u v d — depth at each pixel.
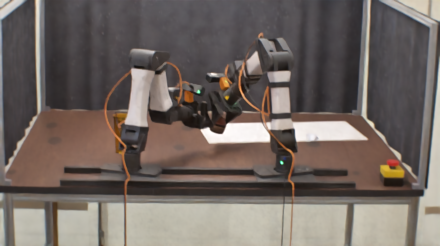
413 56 3.314
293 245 4.467
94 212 4.391
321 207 4.424
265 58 3.148
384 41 3.778
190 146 3.583
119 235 4.419
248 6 4.052
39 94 4.250
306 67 4.130
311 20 4.076
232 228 4.432
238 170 3.240
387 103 3.751
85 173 3.208
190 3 4.031
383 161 3.450
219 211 4.407
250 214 4.421
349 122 4.024
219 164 3.359
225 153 3.501
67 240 4.425
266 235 4.453
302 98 4.164
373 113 4.017
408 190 3.125
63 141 3.602
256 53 3.260
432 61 3.023
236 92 3.438
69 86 4.081
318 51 4.107
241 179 3.192
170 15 4.044
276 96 3.142
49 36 4.037
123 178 3.079
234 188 3.094
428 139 3.084
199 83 4.120
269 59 3.121
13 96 3.404
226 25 4.056
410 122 3.364
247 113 4.135
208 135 3.735
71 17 4.011
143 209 4.397
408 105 3.370
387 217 4.454
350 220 4.267
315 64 4.119
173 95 3.315
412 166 3.311
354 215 4.440
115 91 4.103
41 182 3.095
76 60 4.063
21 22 3.539
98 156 3.415
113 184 3.077
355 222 4.449
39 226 4.406
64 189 3.060
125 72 4.097
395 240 4.482
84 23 4.026
